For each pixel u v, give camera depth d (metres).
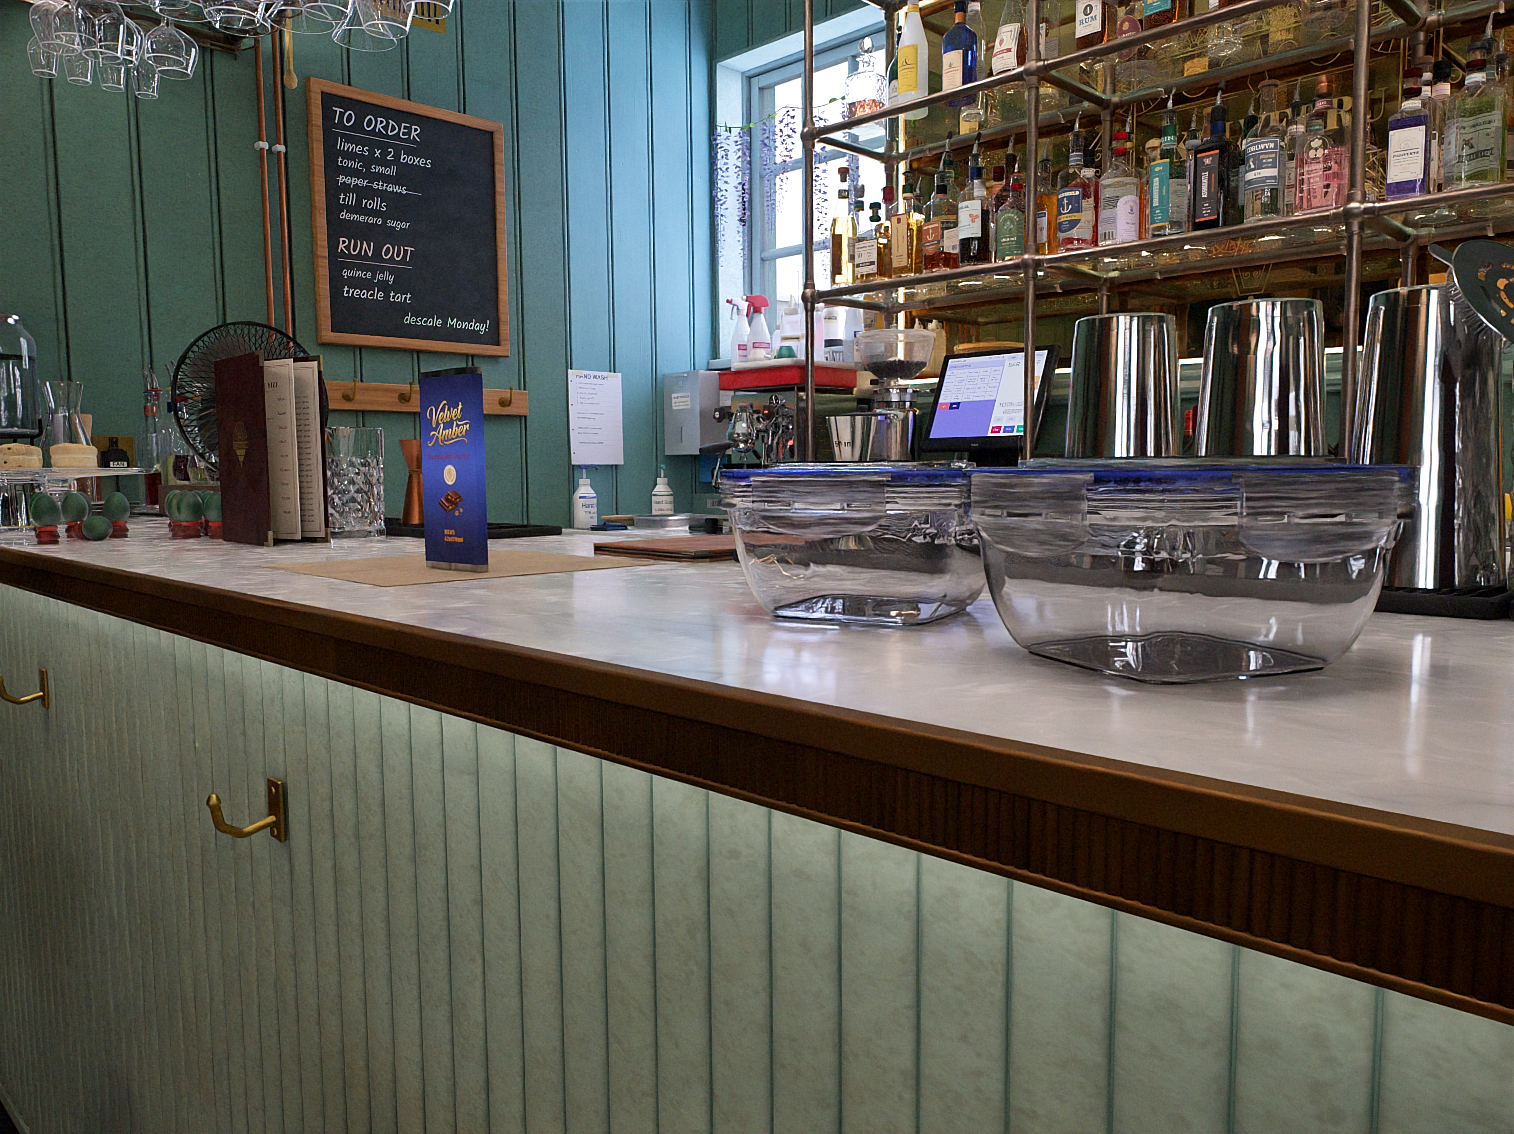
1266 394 0.701
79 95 2.511
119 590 0.959
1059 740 0.348
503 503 3.355
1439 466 0.649
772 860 0.506
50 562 1.113
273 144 2.817
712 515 3.117
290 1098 0.935
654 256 3.714
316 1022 0.890
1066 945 0.398
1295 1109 0.345
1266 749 0.335
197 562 1.068
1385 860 0.262
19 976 1.669
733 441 3.088
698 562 1.012
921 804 0.358
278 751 0.902
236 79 2.746
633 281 3.654
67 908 1.435
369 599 0.747
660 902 0.563
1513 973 0.246
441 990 0.735
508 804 0.661
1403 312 0.659
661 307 3.743
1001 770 0.336
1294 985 0.343
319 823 0.853
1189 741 0.345
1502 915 0.247
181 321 2.690
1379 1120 0.331
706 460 3.827
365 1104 0.834
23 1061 1.702
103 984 1.333
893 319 3.273
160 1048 1.188
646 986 0.578
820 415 3.139
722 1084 0.539
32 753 1.509
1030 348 2.559
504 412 3.317
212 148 2.716
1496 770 0.310
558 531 1.456
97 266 2.556
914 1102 0.458
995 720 0.376
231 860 1.000
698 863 0.541
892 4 3.177
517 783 0.652
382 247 3.026
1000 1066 0.426
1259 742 0.343
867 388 3.322
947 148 2.856
